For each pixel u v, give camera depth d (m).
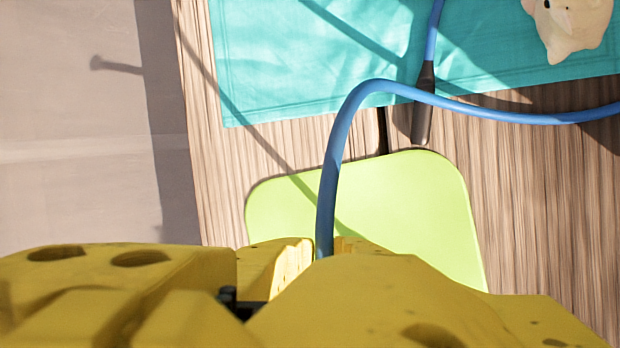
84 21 1.422
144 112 1.354
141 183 1.391
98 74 1.419
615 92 0.186
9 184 1.484
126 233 1.444
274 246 0.101
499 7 0.201
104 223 1.483
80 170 1.506
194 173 0.288
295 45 0.246
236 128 0.270
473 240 0.216
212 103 0.275
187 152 1.300
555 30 0.148
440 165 0.219
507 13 0.199
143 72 1.338
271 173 0.263
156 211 1.377
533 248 0.206
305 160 0.252
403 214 0.230
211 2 0.266
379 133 0.240
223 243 0.284
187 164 1.304
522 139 0.203
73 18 1.442
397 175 0.229
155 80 1.322
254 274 0.080
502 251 0.212
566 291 0.202
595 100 0.189
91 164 1.479
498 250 0.213
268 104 0.257
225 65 0.267
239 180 0.273
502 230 0.211
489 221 0.213
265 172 0.265
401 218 0.230
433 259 0.226
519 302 0.051
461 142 0.215
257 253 0.095
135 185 1.403
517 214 0.208
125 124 1.393
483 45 0.205
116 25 1.364
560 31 0.146
